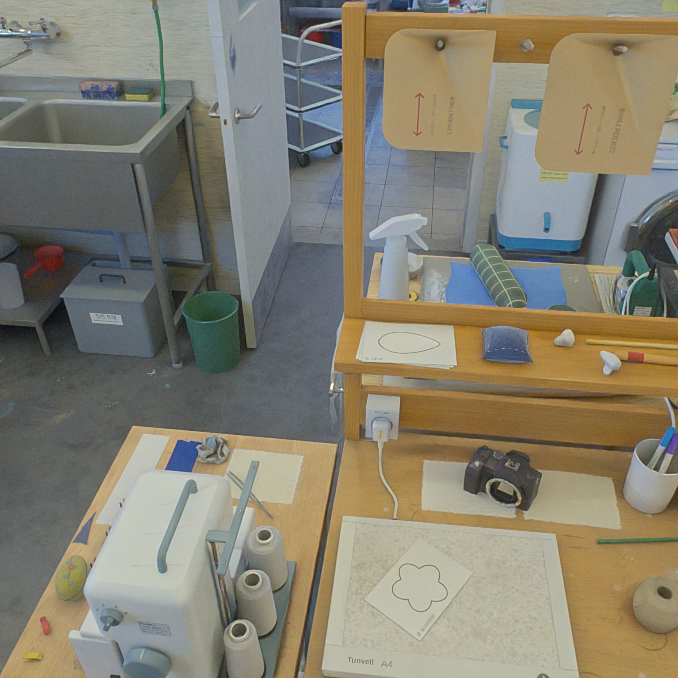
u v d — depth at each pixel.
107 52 2.618
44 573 2.024
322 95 4.354
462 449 1.327
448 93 0.912
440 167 4.408
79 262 3.099
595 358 1.074
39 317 2.753
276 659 1.038
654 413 1.211
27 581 2.003
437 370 1.055
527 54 0.885
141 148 2.238
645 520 1.189
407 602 1.040
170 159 2.593
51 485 2.294
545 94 0.886
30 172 2.312
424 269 1.728
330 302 3.165
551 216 2.943
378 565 1.094
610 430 1.247
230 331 2.665
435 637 0.996
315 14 6.206
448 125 0.937
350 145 0.985
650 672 0.976
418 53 0.887
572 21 0.856
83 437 2.474
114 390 2.680
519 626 1.009
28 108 2.567
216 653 0.992
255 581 1.035
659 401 1.346
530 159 2.804
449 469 1.286
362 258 1.110
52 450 2.423
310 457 1.394
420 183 4.210
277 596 1.118
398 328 1.136
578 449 1.325
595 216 3.039
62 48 2.631
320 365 2.796
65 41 2.614
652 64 0.848
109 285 2.760
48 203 2.376
